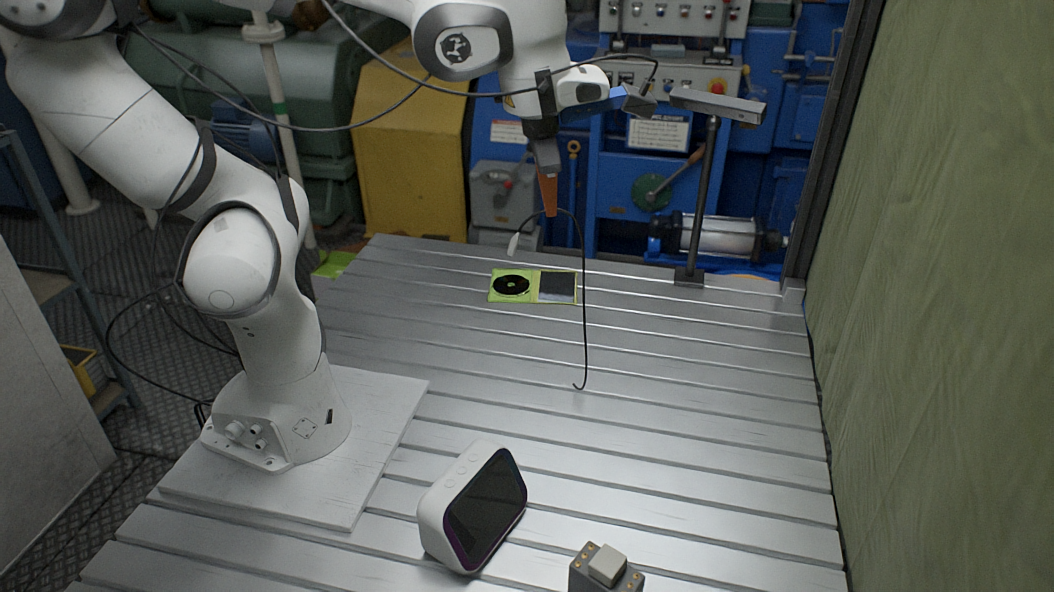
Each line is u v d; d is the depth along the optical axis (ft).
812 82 7.684
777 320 4.150
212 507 3.028
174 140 2.401
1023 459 1.598
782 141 8.031
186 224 10.428
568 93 2.599
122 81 2.311
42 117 2.261
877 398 2.662
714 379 3.709
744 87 7.787
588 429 3.406
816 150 3.853
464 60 2.412
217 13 9.383
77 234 10.226
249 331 2.733
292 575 2.748
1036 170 1.730
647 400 3.580
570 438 3.357
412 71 9.207
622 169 8.045
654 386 3.666
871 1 3.385
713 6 7.082
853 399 3.027
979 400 1.846
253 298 2.440
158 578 2.741
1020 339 1.674
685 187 7.986
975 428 1.836
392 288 4.473
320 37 9.547
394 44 11.007
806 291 4.290
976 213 2.018
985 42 2.144
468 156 9.923
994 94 2.002
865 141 3.364
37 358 5.549
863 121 3.437
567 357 3.873
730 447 3.300
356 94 9.296
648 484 3.117
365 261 4.758
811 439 3.339
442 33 2.350
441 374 3.760
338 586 2.706
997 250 1.878
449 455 3.305
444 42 2.371
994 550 1.675
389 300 4.359
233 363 7.705
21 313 5.358
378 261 4.779
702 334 4.041
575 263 4.715
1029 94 1.799
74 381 5.936
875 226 3.050
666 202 8.085
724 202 8.915
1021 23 1.895
